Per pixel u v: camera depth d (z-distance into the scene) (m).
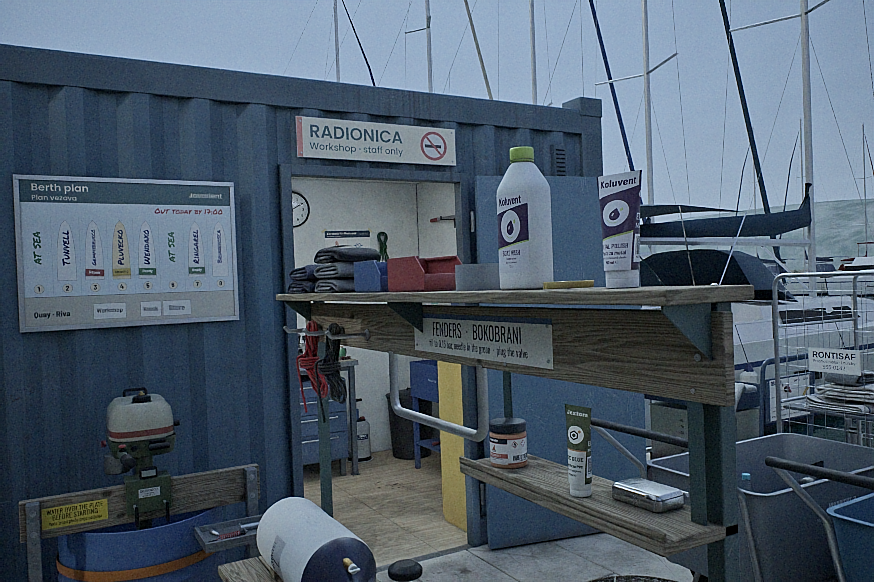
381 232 6.244
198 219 3.190
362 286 1.701
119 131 3.070
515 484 1.131
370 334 1.830
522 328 1.247
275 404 3.370
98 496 2.440
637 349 1.008
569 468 1.063
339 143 3.521
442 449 4.359
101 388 3.012
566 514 1.021
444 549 3.891
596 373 1.085
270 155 3.378
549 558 3.713
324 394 2.255
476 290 1.308
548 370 1.188
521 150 1.189
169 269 3.127
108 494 2.456
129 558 2.415
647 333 0.990
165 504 2.472
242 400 3.328
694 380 0.922
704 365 0.907
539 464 1.249
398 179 3.705
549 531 3.937
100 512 2.443
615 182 1.011
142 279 3.072
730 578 0.919
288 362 3.400
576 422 1.063
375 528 4.268
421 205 6.369
